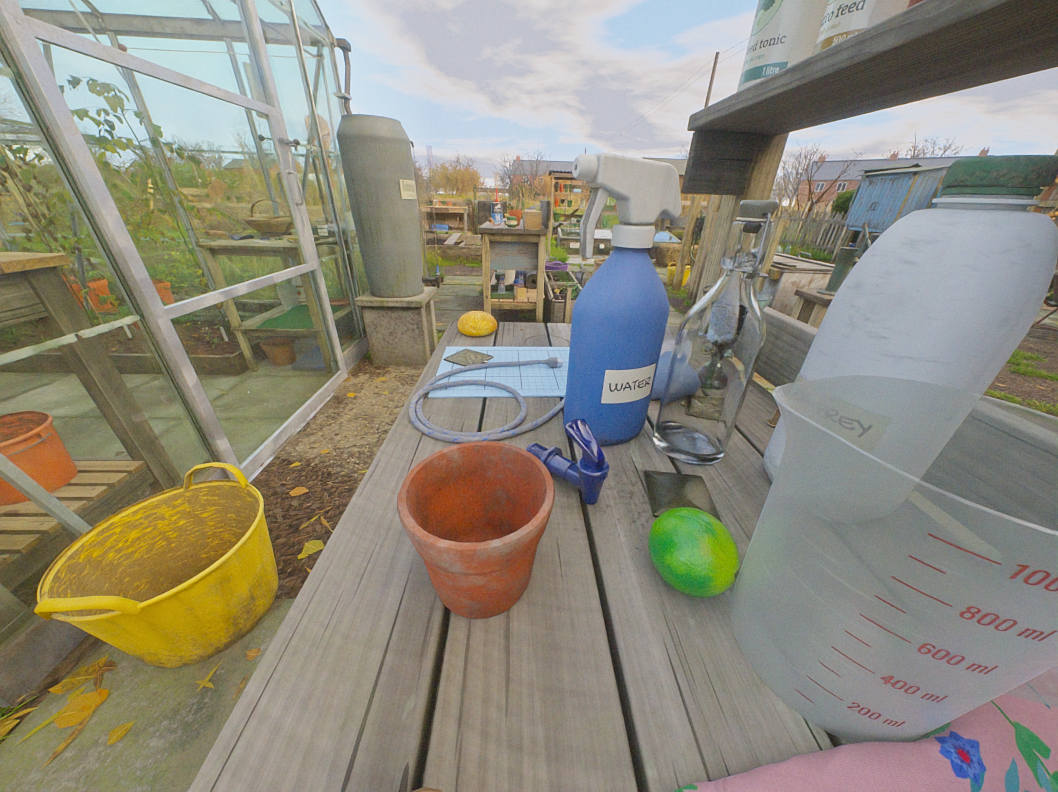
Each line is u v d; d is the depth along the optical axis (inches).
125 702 32.10
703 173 21.70
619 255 12.09
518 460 9.37
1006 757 6.10
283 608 39.76
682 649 8.22
